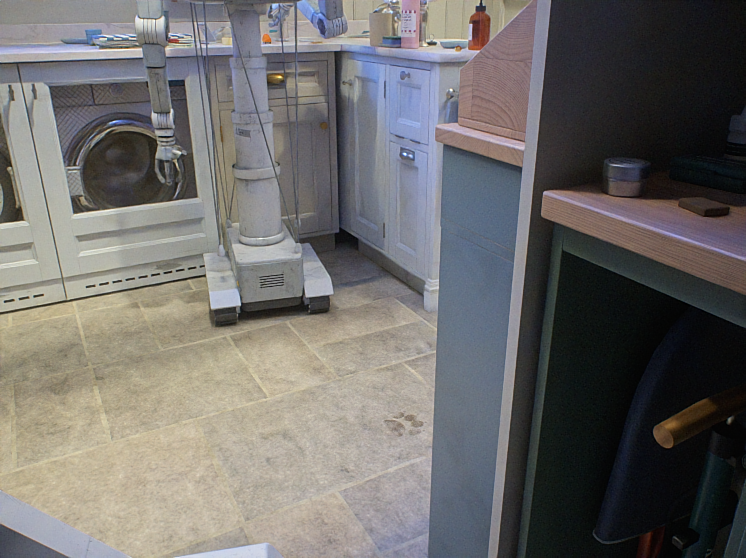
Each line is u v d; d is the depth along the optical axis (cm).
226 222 256.0
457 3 349.4
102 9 275.8
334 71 267.3
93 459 162.1
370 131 259.2
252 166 226.5
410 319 234.6
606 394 89.6
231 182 262.7
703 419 70.9
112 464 160.3
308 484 153.4
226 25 299.9
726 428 75.9
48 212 235.9
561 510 94.4
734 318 57.4
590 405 88.7
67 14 270.4
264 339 220.7
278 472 157.4
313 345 216.7
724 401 72.8
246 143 223.4
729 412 72.6
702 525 81.3
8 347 215.9
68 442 168.5
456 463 105.1
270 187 230.8
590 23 69.9
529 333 82.7
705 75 81.7
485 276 88.1
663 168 84.1
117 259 251.4
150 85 208.4
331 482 154.0
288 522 142.1
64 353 212.1
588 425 90.1
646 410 86.2
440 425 107.4
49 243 237.5
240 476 156.1
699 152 86.5
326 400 186.3
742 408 73.7
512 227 81.0
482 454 97.5
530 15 73.5
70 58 218.0
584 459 92.6
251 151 224.4
